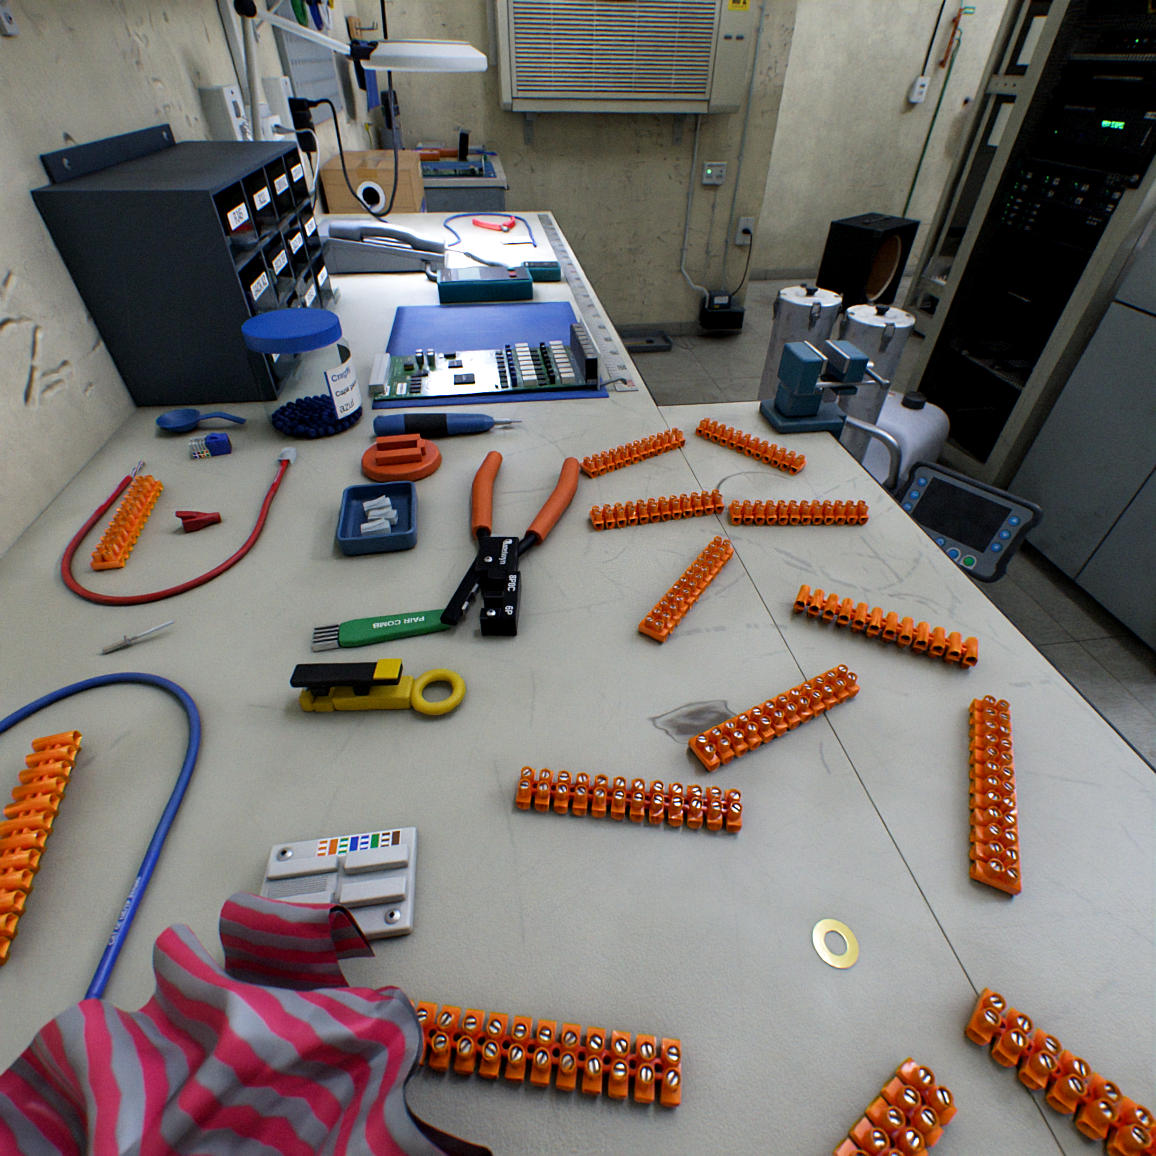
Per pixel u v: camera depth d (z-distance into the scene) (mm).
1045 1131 229
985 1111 233
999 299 1982
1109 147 1515
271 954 243
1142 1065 244
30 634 413
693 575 452
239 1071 185
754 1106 233
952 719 371
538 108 2463
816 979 265
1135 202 1481
